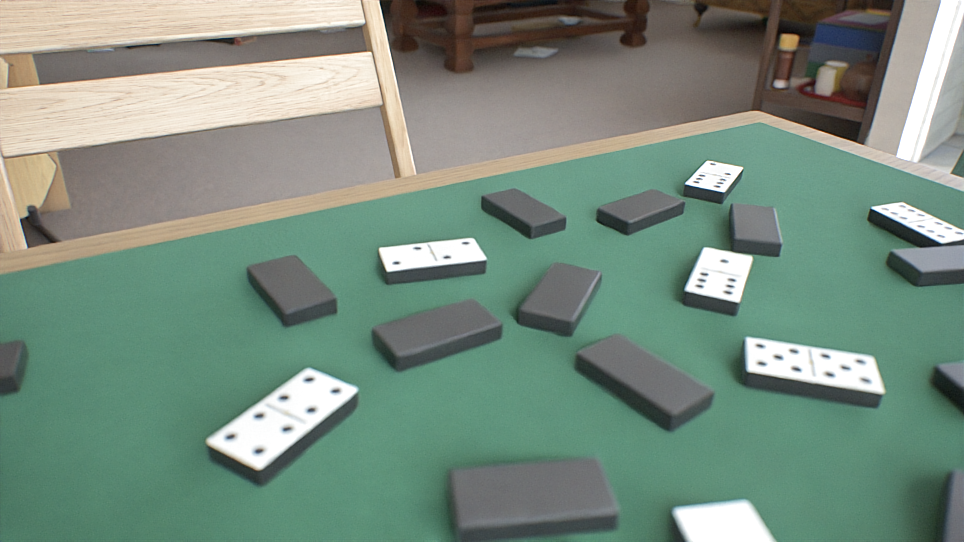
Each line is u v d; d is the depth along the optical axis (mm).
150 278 367
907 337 337
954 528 227
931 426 283
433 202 457
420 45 4201
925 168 533
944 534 226
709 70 3844
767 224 418
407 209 447
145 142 2692
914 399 297
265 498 243
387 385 297
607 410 287
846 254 408
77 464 255
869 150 564
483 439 271
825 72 2740
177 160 2542
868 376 295
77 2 708
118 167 2473
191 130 756
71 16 705
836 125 3066
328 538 230
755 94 2863
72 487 246
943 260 384
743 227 414
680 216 447
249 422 262
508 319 342
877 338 335
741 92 3482
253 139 2748
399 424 277
